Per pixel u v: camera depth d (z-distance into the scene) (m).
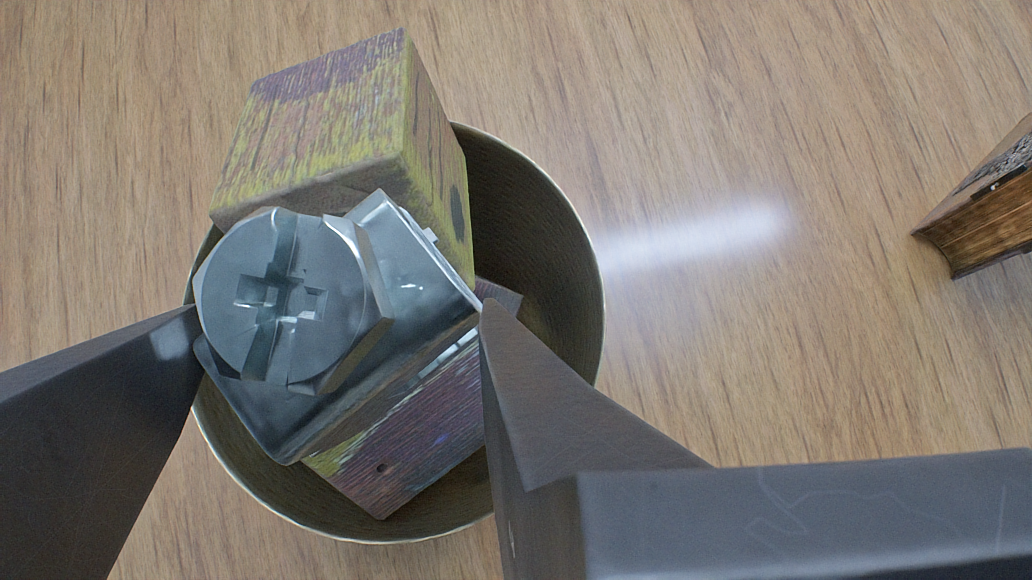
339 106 0.204
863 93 0.419
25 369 0.073
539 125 0.424
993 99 0.414
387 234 0.099
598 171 0.415
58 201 0.430
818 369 0.380
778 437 0.372
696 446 0.374
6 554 0.063
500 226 0.341
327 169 0.184
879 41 0.427
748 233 0.401
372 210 0.100
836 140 0.412
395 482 0.244
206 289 0.073
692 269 0.397
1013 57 0.421
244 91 0.441
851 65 0.424
